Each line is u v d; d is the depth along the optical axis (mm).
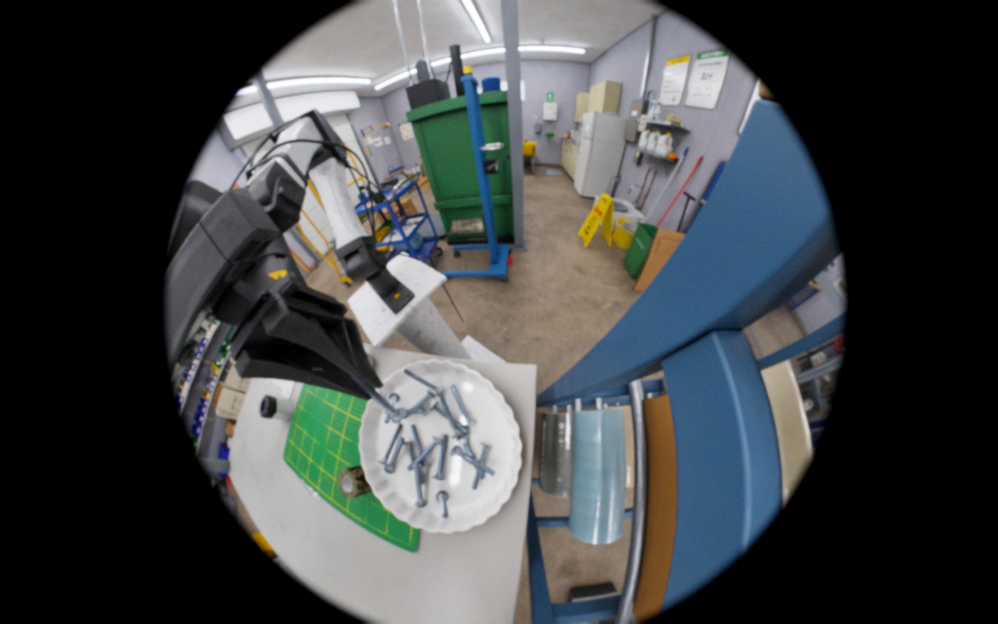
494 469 205
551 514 616
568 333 1290
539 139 3696
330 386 101
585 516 235
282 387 269
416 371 285
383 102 2530
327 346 94
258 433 176
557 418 635
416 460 193
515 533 145
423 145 1104
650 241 1178
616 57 1001
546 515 616
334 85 982
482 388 279
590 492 266
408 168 4485
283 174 78
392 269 449
